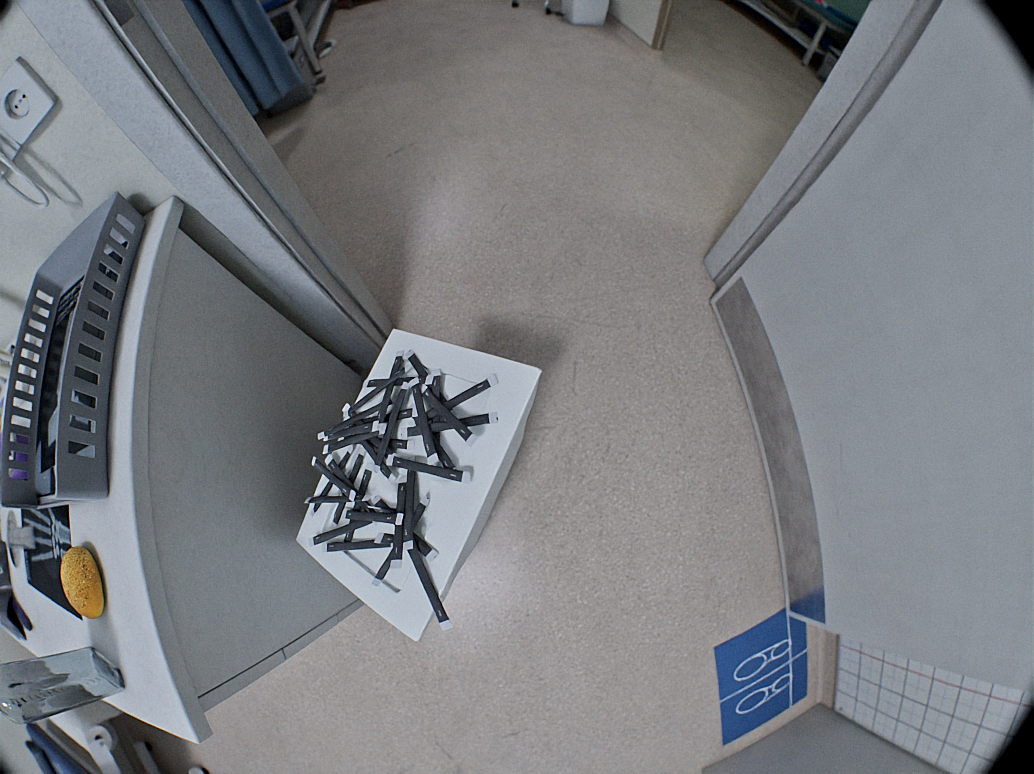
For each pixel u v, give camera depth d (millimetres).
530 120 1271
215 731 713
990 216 137
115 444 225
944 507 289
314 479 600
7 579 170
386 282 1096
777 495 831
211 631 254
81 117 138
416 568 342
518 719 758
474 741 741
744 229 812
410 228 1145
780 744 570
